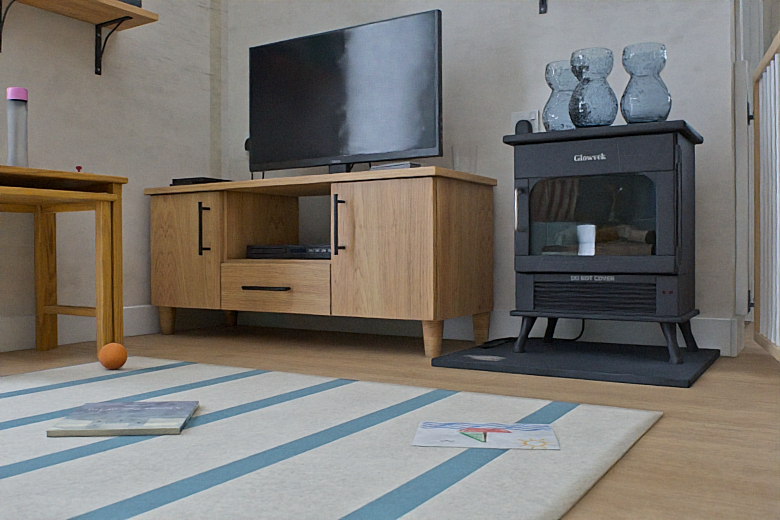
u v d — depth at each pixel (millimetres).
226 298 2252
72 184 1963
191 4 2645
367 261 1972
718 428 1126
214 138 2753
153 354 1987
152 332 2484
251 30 2748
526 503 788
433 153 2072
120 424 1109
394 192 1923
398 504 789
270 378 1577
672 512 768
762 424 1146
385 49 2150
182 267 2355
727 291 1884
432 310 1868
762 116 1838
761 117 1839
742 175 1935
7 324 2035
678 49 1938
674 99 1946
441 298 1902
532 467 920
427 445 1024
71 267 2230
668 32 1951
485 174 2246
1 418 1191
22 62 2083
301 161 2325
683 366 1608
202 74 2697
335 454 986
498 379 1583
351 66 2216
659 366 1613
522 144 1842
